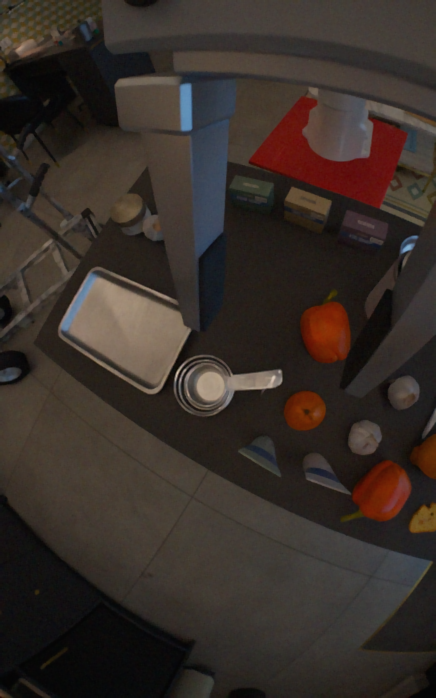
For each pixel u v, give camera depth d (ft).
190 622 2.744
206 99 0.168
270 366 1.454
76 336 1.748
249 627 2.566
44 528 3.693
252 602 2.754
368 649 1.863
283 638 2.367
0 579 2.162
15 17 4.790
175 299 1.699
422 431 1.152
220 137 0.212
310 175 2.080
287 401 1.296
